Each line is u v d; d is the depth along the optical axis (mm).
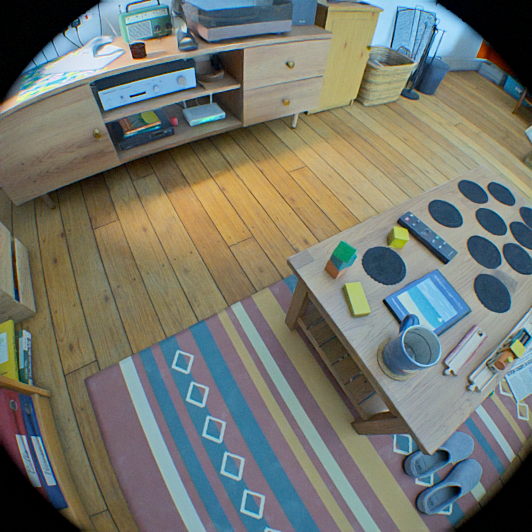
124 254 1167
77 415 837
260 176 1471
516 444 847
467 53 2538
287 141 1649
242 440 841
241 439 843
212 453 816
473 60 2656
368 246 727
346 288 635
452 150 1763
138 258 1161
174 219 1282
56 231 1208
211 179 1435
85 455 778
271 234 1273
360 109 1927
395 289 665
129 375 916
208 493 758
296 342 1016
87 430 817
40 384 871
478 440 862
